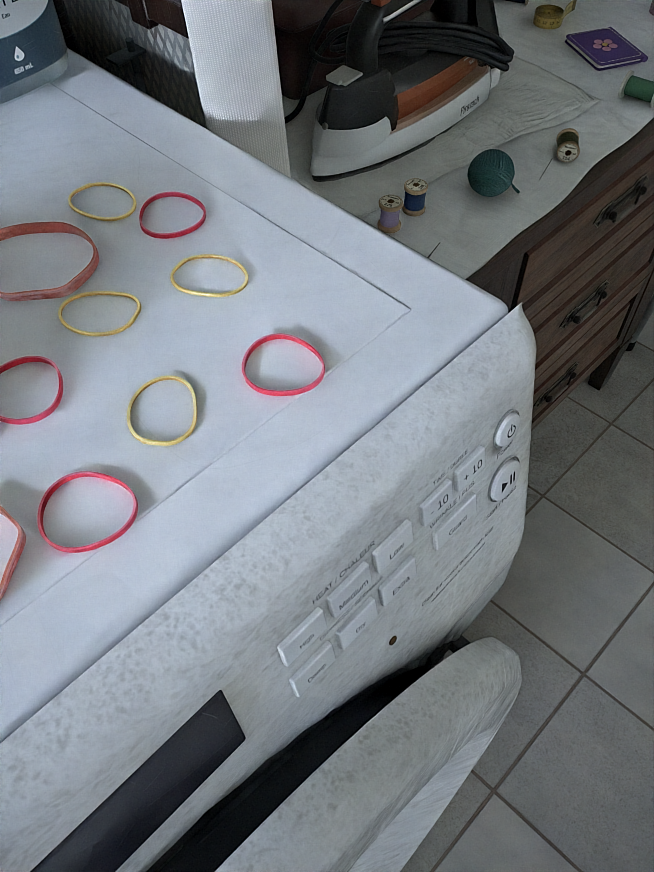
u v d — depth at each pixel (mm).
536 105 939
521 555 1409
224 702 320
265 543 326
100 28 663
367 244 450
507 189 839
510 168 799
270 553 323
